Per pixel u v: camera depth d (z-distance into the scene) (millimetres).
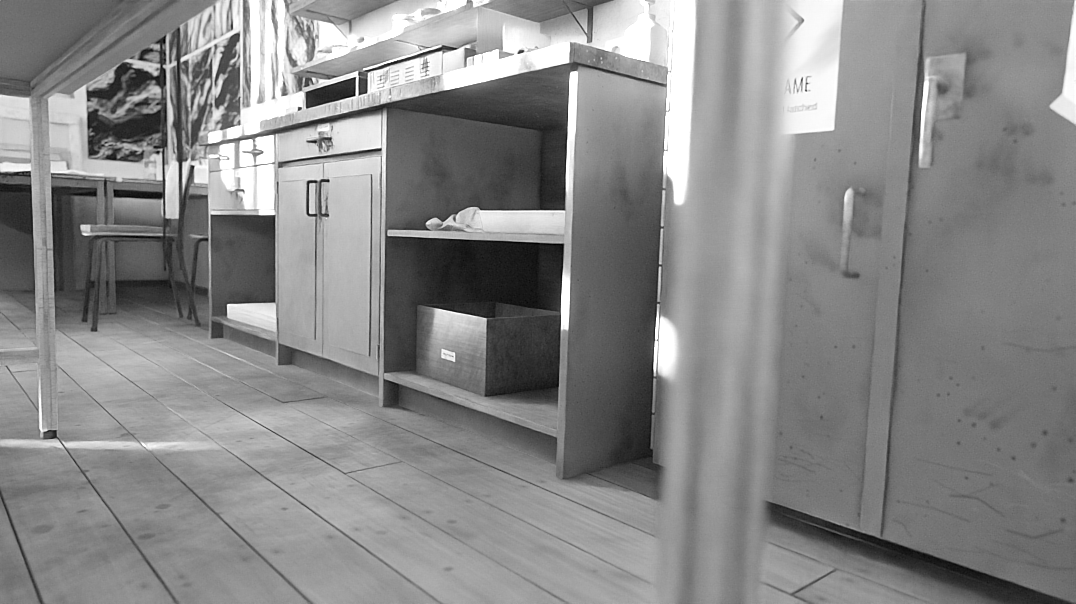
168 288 5767
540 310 2101
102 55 1213
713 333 309
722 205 303
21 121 5183
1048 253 963
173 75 5689
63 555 1137
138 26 1038
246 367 2674
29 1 1037
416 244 2160
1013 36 985
